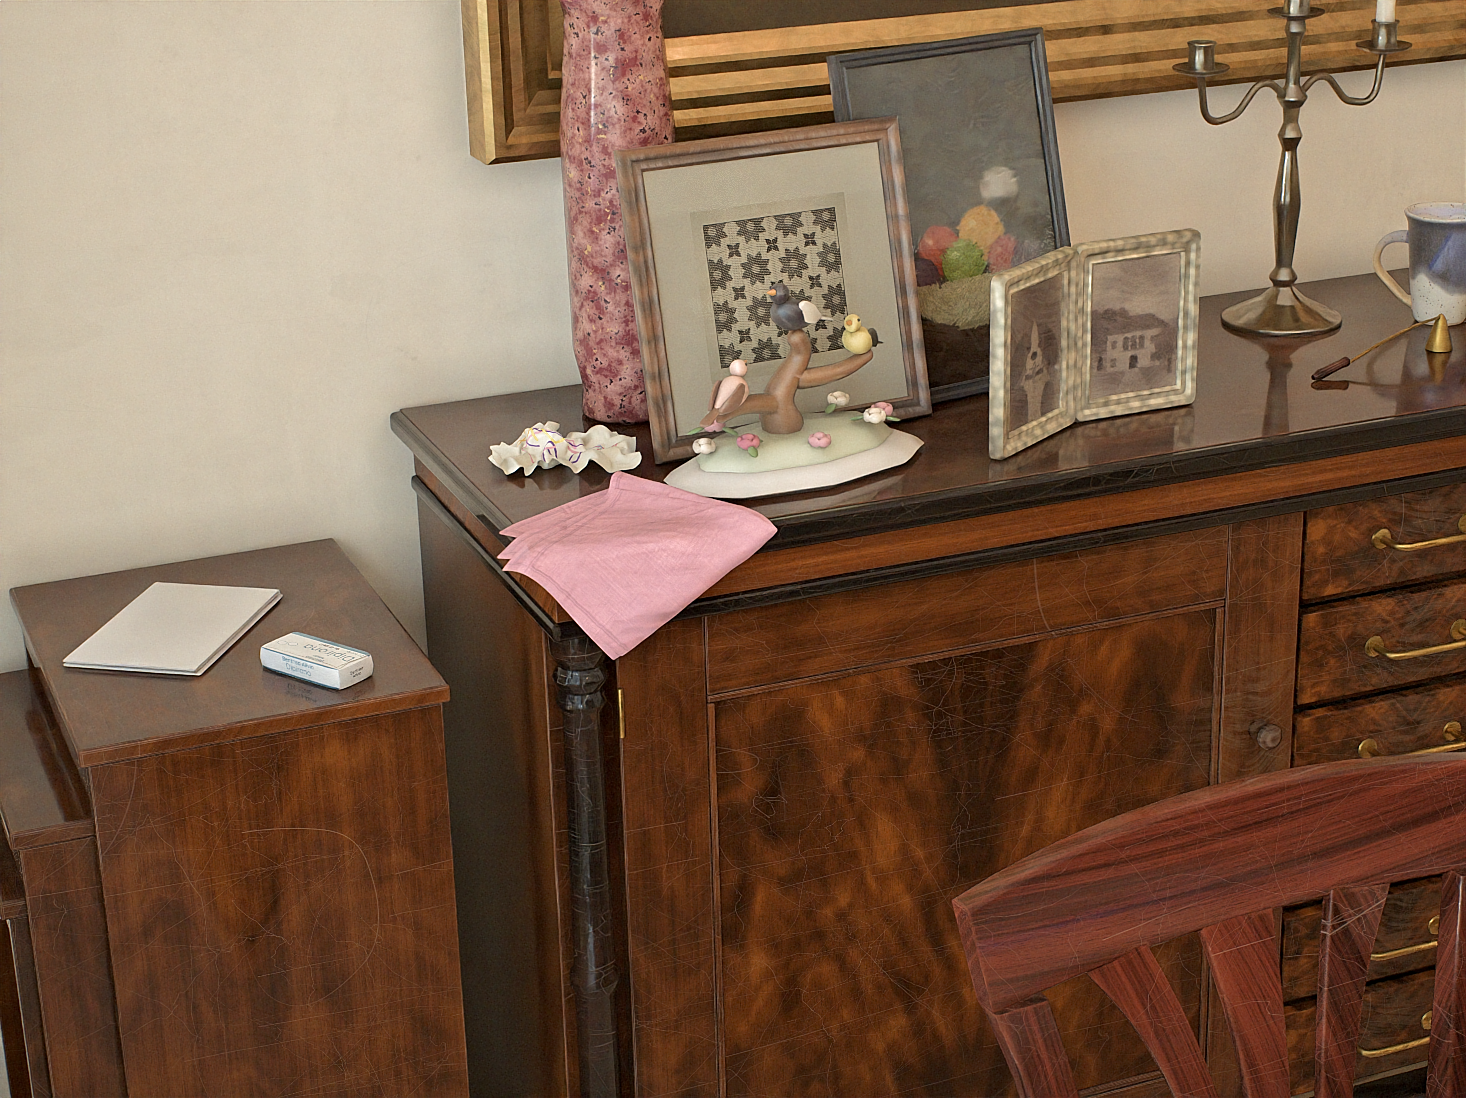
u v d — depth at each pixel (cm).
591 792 248.3
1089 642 267.3
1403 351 288.9
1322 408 270.4
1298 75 291.3
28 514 268.2
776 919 263.3
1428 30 308.3
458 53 270.1
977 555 254.6
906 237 267.3
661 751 251.4
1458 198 324.0
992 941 187.0
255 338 271.4
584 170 261.9
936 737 263.8
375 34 266.2
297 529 279.8
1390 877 204.5
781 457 249.9
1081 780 272.4
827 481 250.1
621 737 248.9
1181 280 267.8
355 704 238.6
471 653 270.8
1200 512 263.7
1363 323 299.8
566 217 266.8
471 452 263.9
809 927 265.2
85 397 266.6
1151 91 295.5
